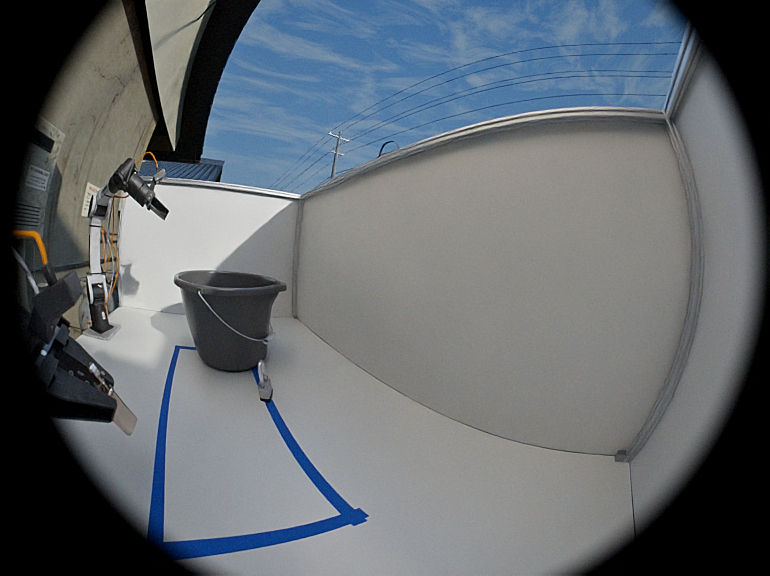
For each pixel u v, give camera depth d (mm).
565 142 252
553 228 282
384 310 558
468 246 401
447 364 406
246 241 888
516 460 194
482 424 317
